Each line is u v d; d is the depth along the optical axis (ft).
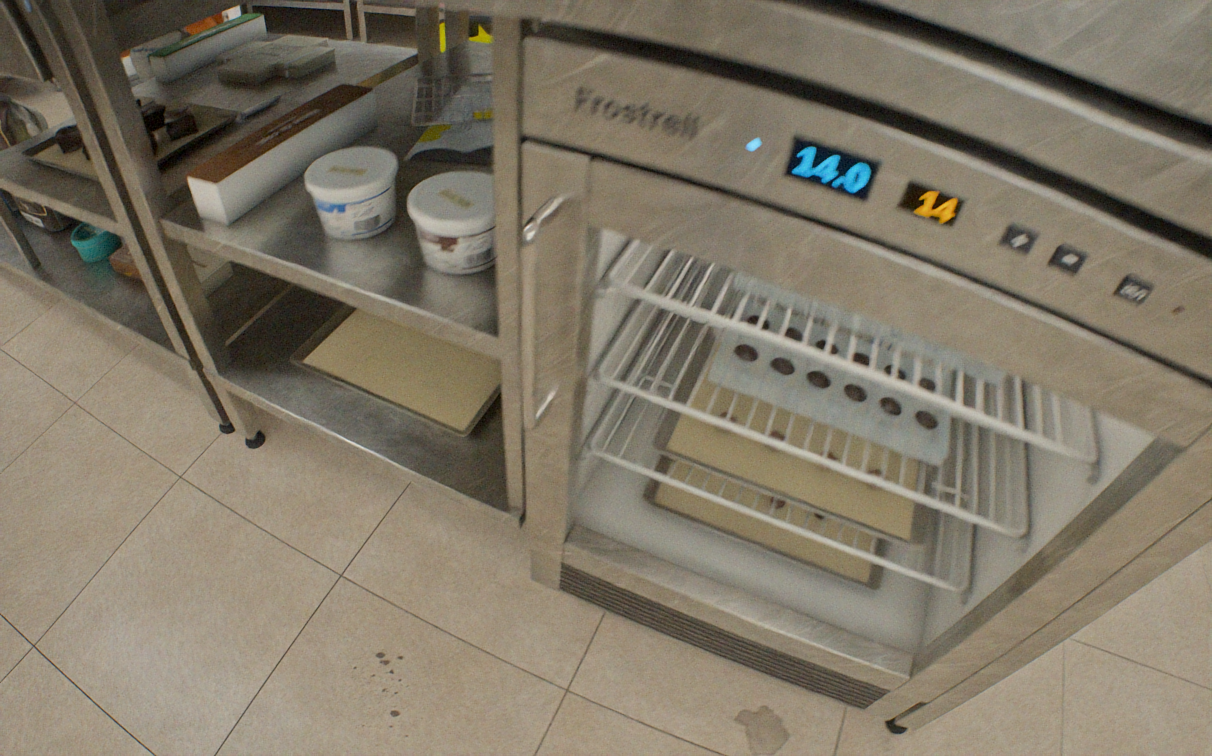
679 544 2.843
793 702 3.036
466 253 2.252
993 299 1.218
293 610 3.148
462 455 3.042
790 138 1.193
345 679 2.940
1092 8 0.810
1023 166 1.085
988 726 2.934
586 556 2.716
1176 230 1.015
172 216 2.535
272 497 3.597
